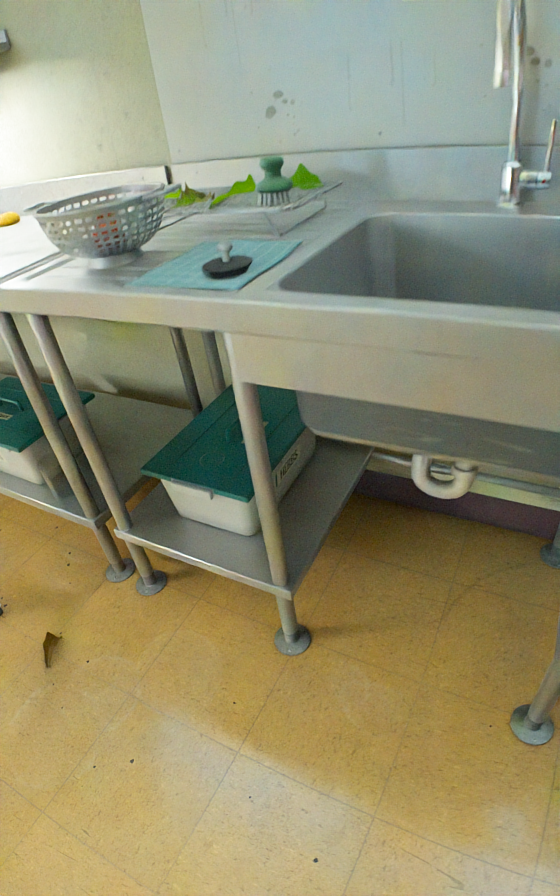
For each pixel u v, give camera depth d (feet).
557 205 2.916
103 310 2.513
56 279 2.880
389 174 3.325
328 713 3.503
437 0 2.598
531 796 2.863
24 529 5.484
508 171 2.818
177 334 4.854
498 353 1.712
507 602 4.040
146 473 3.872
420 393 2.012
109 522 5.418
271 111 3.442
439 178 3.195
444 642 3.834
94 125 4.164
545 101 2.677
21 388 5.310
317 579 4.478
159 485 4.586
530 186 2.828
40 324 3.051
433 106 2.975
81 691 3.839
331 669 3.776
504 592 4.121
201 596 4.479
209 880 2.716
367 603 4.214
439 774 3.067
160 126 3.905
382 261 3.291
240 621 4.221
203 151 3.865
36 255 3.372
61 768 3.347
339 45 2.989
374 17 2.802
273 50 3.178
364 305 1.916
